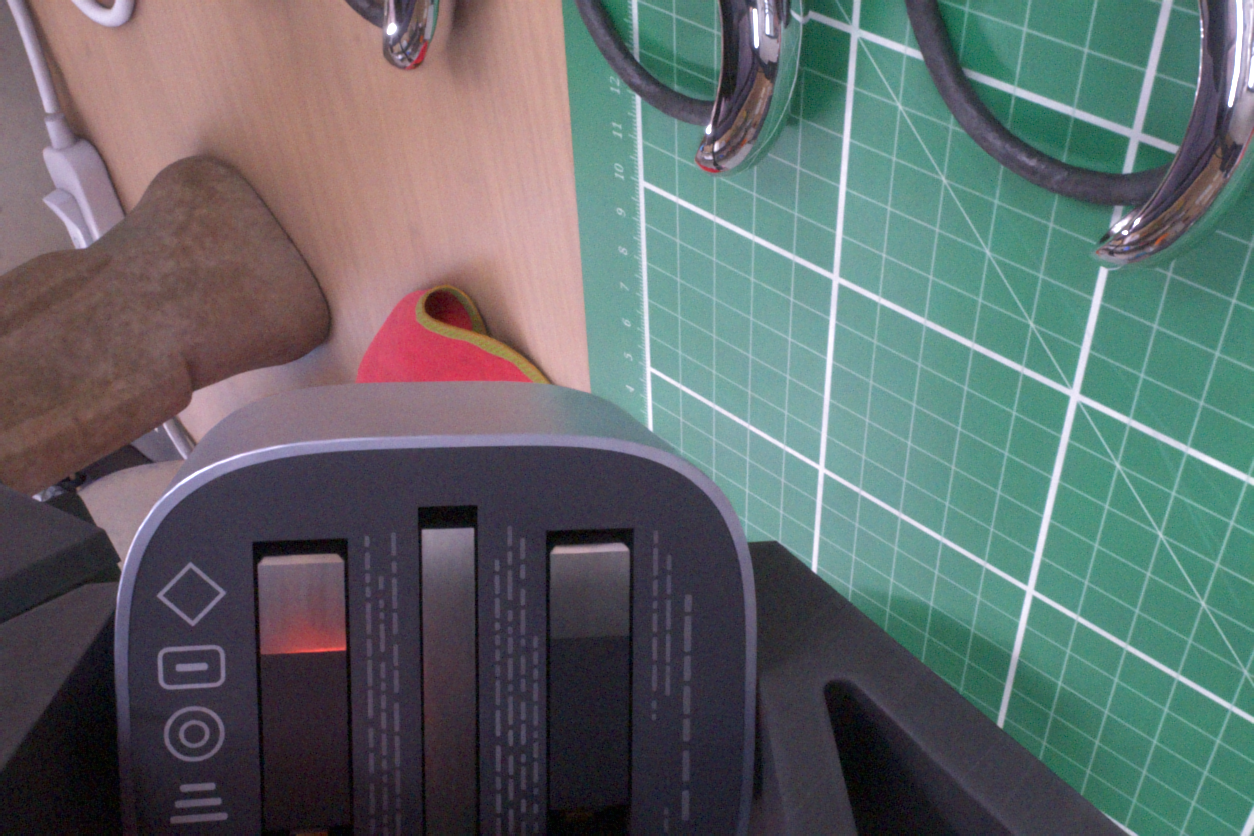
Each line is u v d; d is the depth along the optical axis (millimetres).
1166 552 246
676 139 281
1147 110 206
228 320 426
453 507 118
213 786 111
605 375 344
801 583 126
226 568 109
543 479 112
